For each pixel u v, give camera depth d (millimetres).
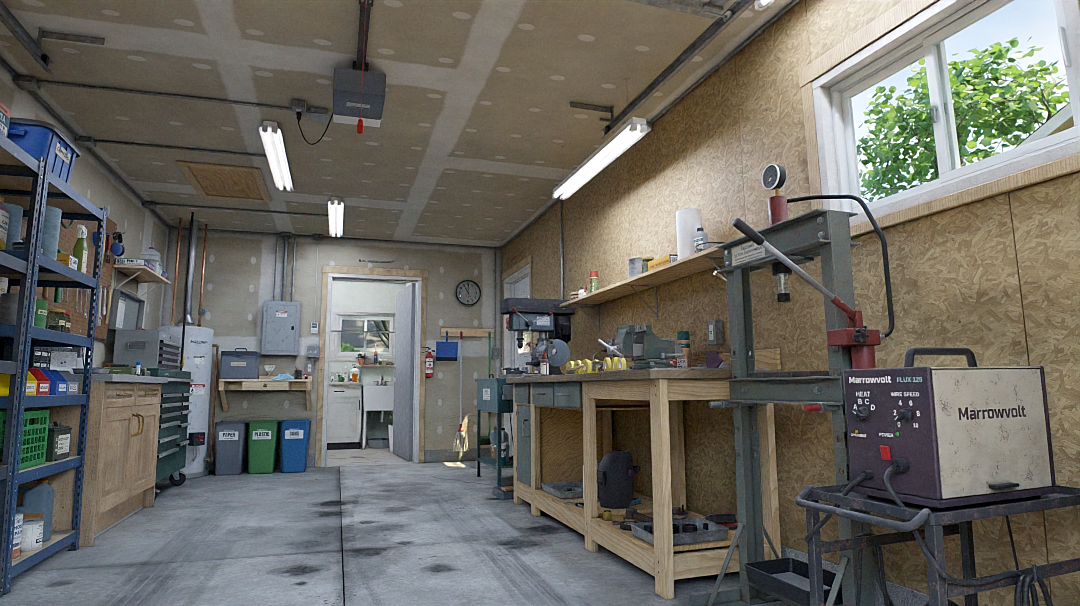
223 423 5778
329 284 6638
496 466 5052
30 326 2508
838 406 1892
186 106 3552
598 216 4609
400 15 2713
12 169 2522
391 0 2604
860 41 2257
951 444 1365
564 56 3073
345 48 2973
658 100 3558
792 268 1826
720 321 3056
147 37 2832
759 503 2342
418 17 2730
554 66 3170
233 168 4538
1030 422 1459
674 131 3581
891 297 1915
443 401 6860
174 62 3062
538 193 5275
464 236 6762
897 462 1408
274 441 5913
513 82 3336
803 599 1908
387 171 4700
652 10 2691
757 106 2856
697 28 2829
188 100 3478
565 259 5256
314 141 4105
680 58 2893
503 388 5019
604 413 4184
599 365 3400
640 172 3978
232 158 4383
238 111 3634
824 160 2429
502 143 4180
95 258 3254
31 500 2778
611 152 3535
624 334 2532
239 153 4264
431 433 6770
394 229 6434
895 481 1438
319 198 5350
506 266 7116
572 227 5117
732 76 3051
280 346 6303
